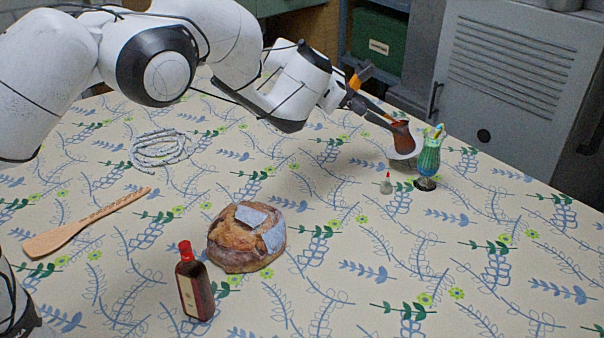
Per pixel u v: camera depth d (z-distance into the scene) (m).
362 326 0.793
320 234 0.979
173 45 0.574
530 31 1.212
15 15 2.025
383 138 1.289
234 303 0.836
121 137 1.311
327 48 2.459
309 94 0.908
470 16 1.341
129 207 1.059
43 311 0.827
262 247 0.887
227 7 0.678
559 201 1.058
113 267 0.910
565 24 1.134
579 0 1.126
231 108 1.445
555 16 1.146
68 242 0.969
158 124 1.369
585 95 1.162
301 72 0.892
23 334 0.655
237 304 0.834
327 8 2.328
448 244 0.950
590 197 1.685
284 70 0.918
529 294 0.844
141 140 1.272
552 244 0.946
